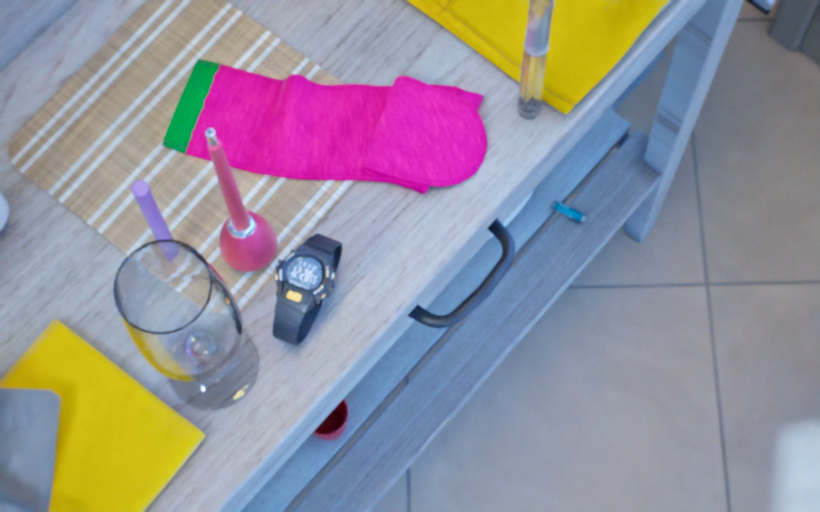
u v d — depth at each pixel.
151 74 1.062
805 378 1.793
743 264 1.852
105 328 0.990
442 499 1.744
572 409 1.784
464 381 1.572
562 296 1.840
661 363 1.804
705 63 1.402
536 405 1.787
